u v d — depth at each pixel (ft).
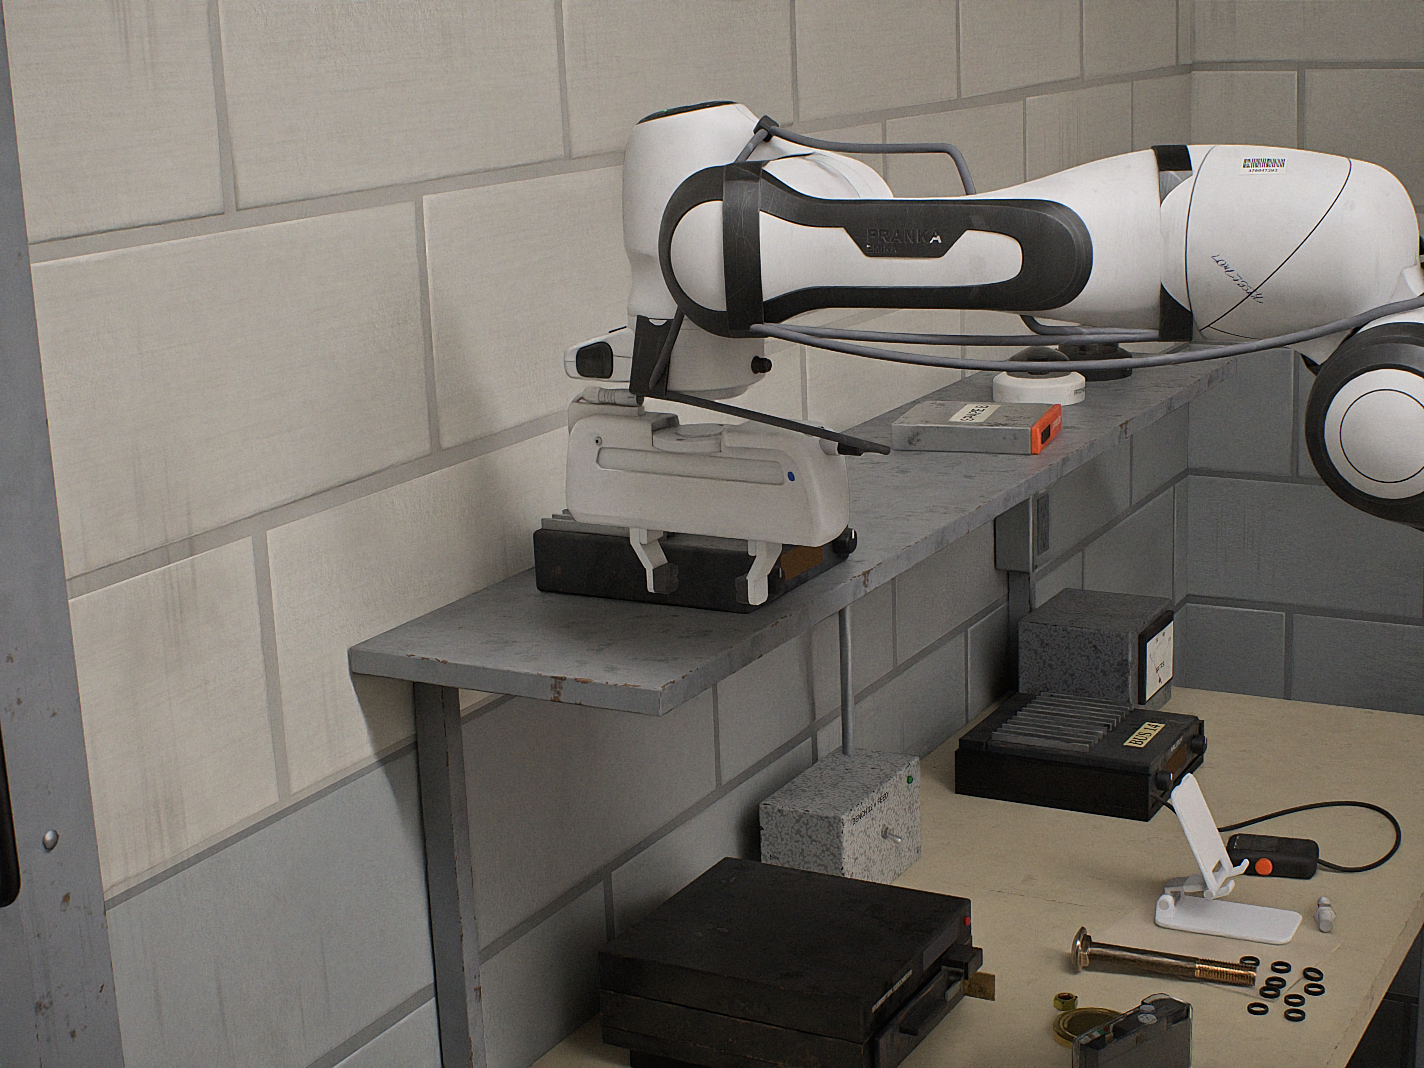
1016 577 8.829
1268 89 10.345
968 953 5.938
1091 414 7.467
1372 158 10.180
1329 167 3.832
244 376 4.721
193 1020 4.752
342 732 5.130
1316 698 10.931
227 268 4.644
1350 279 3.783
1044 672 8.431
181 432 4.562
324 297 4.935
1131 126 9.778
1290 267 3.807
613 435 4.752
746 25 6.553
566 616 5.285
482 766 5.654
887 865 7.031
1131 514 10.234
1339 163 3.843
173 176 4.475
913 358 3.992
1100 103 9.381
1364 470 3.635
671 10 6.162
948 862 7.232
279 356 4.817
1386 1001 11.124
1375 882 6.920
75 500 4.311
